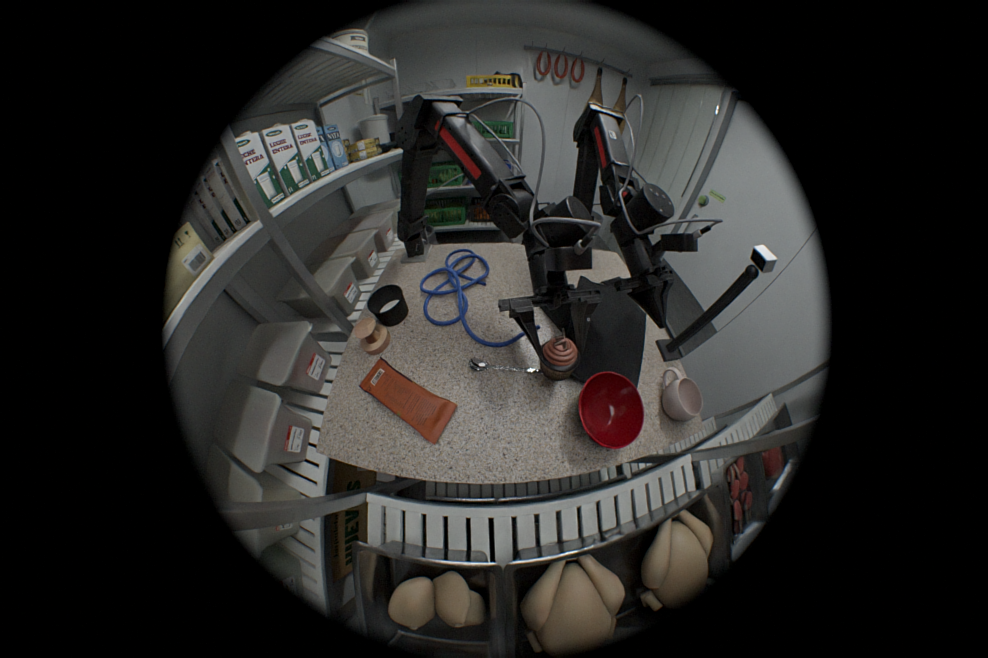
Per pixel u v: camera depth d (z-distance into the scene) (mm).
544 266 251
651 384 323
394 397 282
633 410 258
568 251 177
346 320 447
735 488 181
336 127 352
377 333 355
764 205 333
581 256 179
